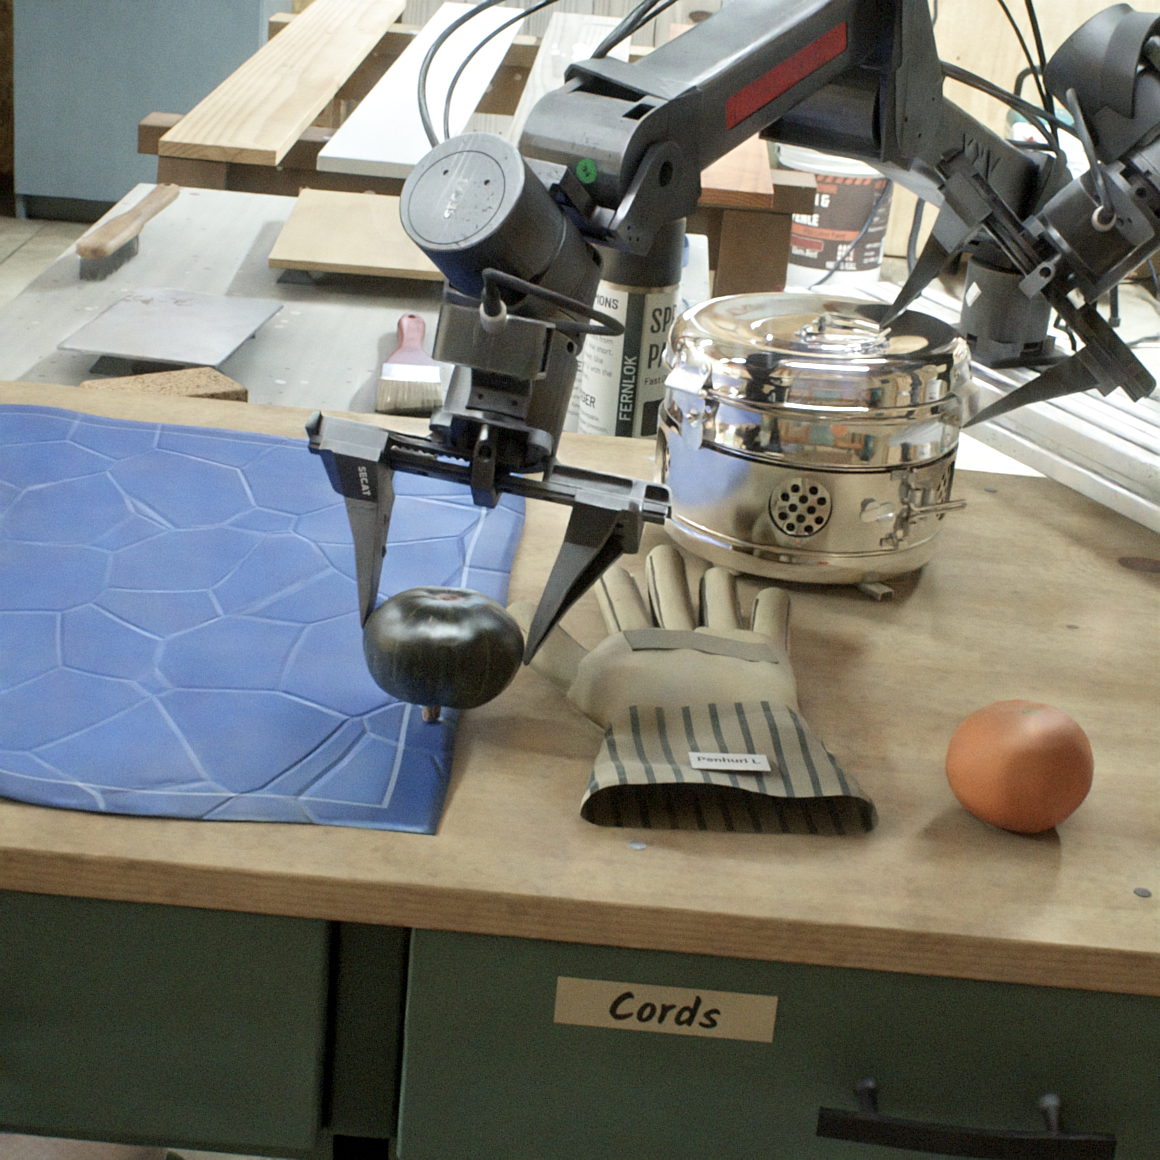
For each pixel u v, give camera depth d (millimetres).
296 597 1163
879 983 924
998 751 969
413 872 913
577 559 1027
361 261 2106
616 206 1073
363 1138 983
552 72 3396
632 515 1023
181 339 1839
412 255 2144
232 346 1833
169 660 1078
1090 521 1387
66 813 933
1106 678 1161
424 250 1016
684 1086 945
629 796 992
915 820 994
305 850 922
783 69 1173
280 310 2040
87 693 1038
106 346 1803
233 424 1418
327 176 2906
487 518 1298
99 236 2088
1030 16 1395
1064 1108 943
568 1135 955
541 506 1327
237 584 1172
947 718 1098
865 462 1202
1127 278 5797
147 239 2238
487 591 1191
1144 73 1211
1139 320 5414
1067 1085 939
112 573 1163
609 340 1638
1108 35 1217
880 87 1251
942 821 995
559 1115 952
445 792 977
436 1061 944
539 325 971
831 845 966
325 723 1030
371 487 1033
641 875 927
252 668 1077
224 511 1272
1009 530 1359
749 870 939
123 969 933
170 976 934
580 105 1086
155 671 1066
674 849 950
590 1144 957
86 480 1298
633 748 1003
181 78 5229
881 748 1060
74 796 943
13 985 937
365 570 1032
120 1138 987
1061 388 1227
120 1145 1515
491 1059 943
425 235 1014
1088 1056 933
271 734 1015
